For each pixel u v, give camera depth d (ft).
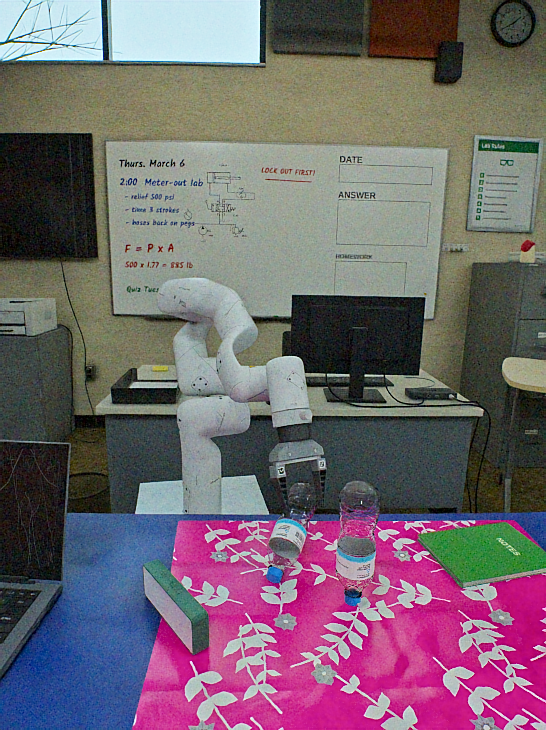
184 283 3.501
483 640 2.158
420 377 7.508
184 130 10.380
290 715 1.779
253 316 11.279
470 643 2.141
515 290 9.161
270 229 10.860
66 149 10.114
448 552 2.782
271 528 3.086
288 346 8.855
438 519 3.229
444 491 6.190
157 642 2.126
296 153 10.511
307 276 11.120
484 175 10.742
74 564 2.673
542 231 11.078
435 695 1.864
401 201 10.801
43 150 10.103
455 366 11.753
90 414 11.763
